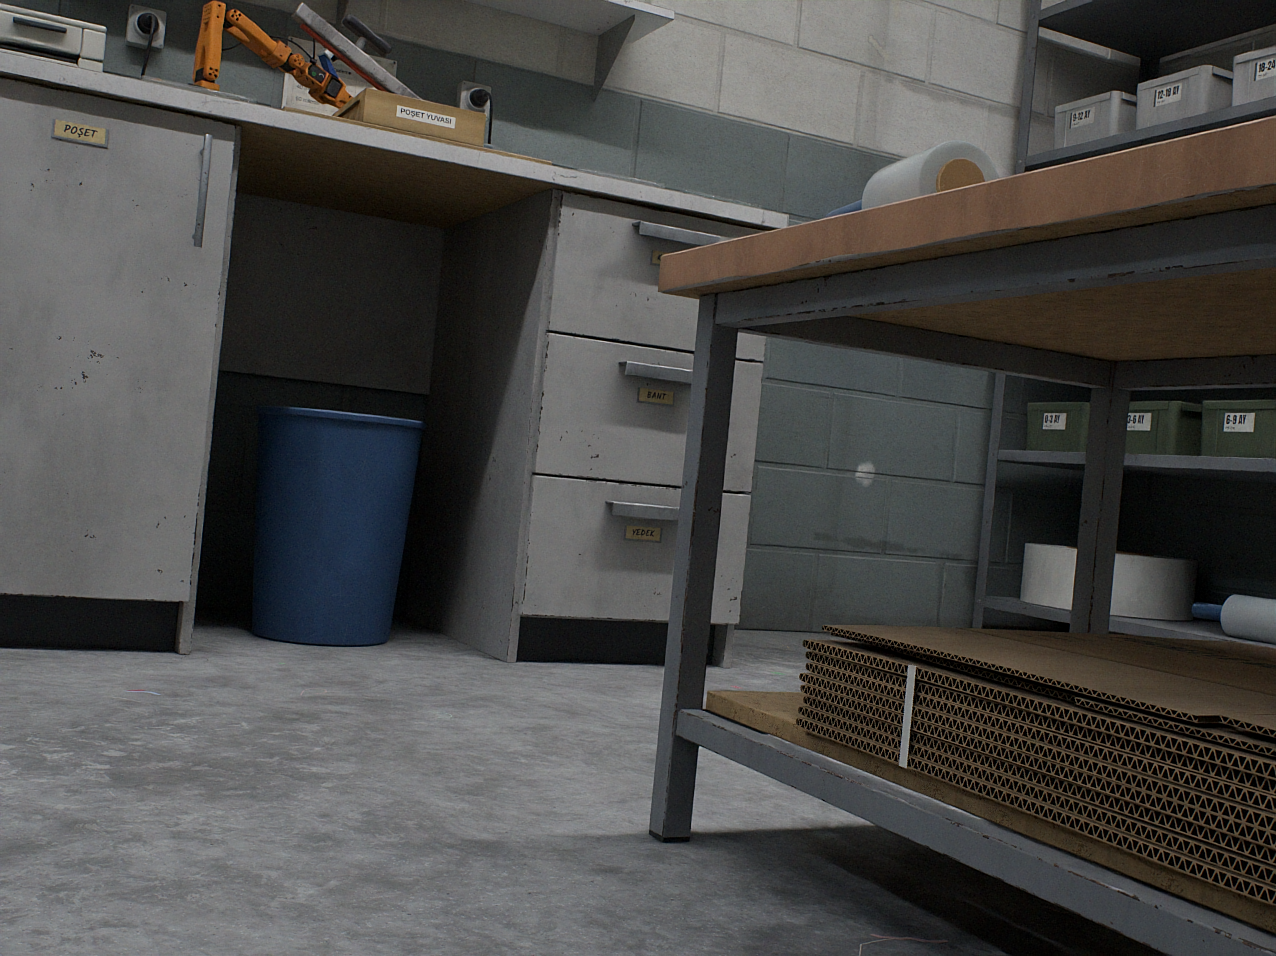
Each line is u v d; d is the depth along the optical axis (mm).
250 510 2700
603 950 952
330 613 2296
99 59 2221
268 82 2683
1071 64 3630
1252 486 3308
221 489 2671
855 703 1044
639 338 2382
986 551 3469
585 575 2351
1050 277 868
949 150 1046
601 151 3015
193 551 2054
